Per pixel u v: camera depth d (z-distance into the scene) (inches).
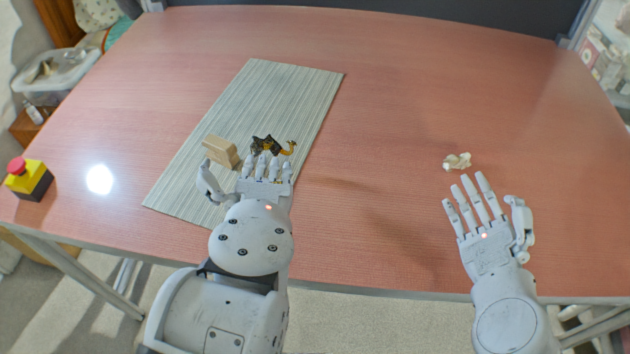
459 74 32.55
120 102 29.64
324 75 31.55
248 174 19.30
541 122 28.59
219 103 29.06
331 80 31.07
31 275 49.25
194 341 8.86
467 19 39.23
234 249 10.94
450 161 23.42
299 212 22.55
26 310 45.35
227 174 24.27
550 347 10.38
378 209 22.74
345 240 21.33
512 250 15.19
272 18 39.08
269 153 25.51
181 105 29.14
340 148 26.04
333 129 27.28
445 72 32.65
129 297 48.46
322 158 25.41
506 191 23.71
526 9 36.46
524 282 12.56
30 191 21.43
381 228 21.86
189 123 27.69
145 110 28.83
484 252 15.81
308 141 26.29
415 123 27.89
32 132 46.59
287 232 12.29
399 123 27.84
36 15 49.70
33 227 21.15
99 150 25.86
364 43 35.53
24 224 21.26
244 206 13.75
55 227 21.26
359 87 30.67
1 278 48.25
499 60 34.73
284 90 30.11
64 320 45.15
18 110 49.58
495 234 16.17
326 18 39.08
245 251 10.91
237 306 9.48
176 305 9.25
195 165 24.76
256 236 11.72
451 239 21.35
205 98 29.68
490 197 17.93
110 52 35.51
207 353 8.82
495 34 38.56
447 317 47.59
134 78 31.97
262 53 34.13
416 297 20.18
